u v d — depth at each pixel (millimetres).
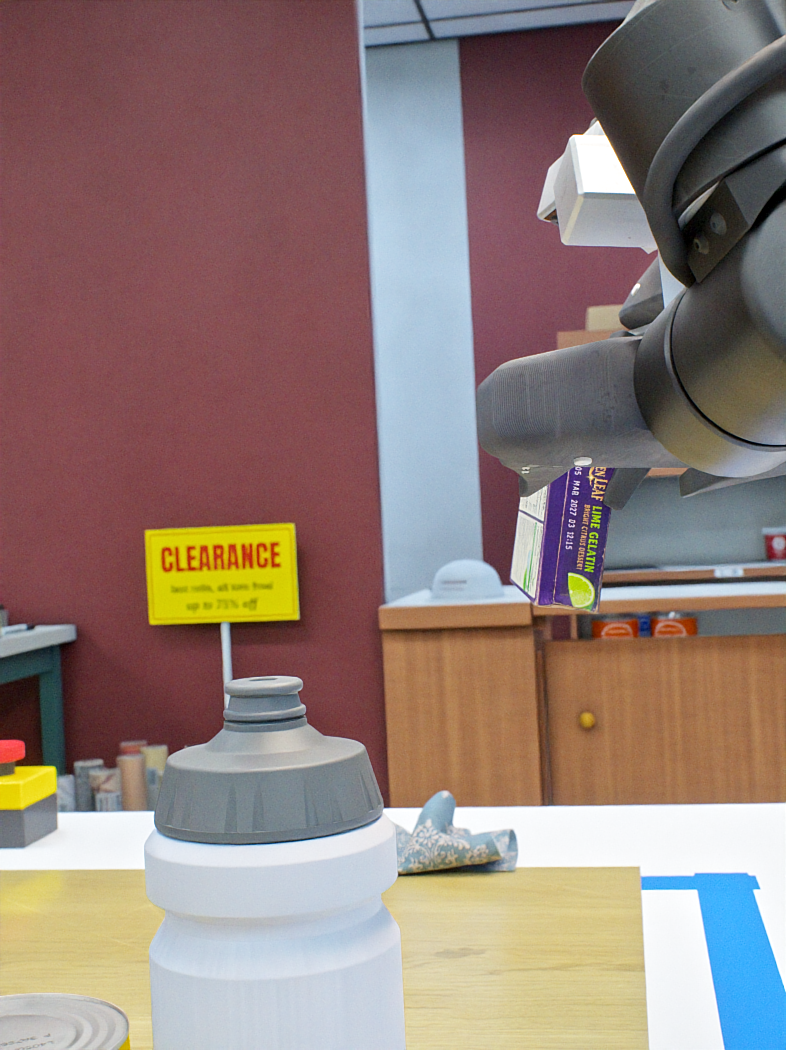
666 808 1133
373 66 5370
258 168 3242
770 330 330
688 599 3018
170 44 3275
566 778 3170
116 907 907
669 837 1033
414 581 5369
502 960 762
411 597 3474
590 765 3160
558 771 3173
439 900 888
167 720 3298
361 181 3200
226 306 3260
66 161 3323
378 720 3210
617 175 416
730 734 3105
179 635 3290
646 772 3139
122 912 895
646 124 344
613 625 4860
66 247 3326
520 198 5279
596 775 3158
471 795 3138
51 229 3332
